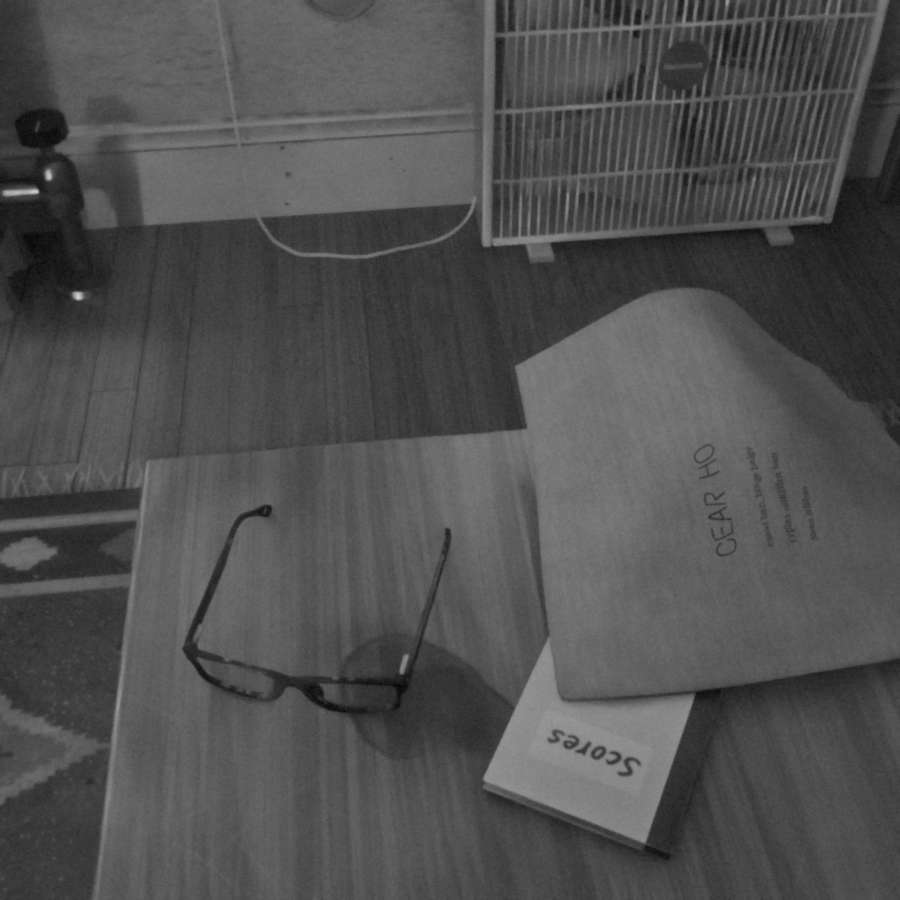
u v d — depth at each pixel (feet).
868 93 5.356
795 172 5.471
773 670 1.846
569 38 4.534
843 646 1.862
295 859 1.680
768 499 1.919
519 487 2.215
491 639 1.959
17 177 5.175
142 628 1.982
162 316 4.913
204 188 5.315
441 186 5.442
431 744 1.815
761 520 1.915
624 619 1.908
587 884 1.649
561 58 4.731
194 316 4.911
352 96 5.129
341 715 1.854
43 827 3.220
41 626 3.720
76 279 5.043
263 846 1.695
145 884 1.655
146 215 5.381
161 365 4.680
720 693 1.844
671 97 4.873
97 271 5.089
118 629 3.709
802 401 2.040
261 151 5.215
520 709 1.826
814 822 1.714
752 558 1.903
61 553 3.942
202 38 4.873
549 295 4.996
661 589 1.920
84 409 4.493
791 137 5.460
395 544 2.114
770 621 1.874
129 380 4.615
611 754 1.768
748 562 1.903
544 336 4.793
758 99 4.827
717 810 1.730
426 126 5.219
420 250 5.248
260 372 4.643
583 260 5.181
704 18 4.536
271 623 1.987
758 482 1.925
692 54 4.635
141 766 1.791
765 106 4.976
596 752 1.771
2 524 4.041
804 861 1.671
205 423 4.429
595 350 2.119
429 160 5.339
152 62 4.922
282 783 1.768
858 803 1.736
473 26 4.964
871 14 4.601
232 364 4.681
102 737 3.424
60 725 3.455
